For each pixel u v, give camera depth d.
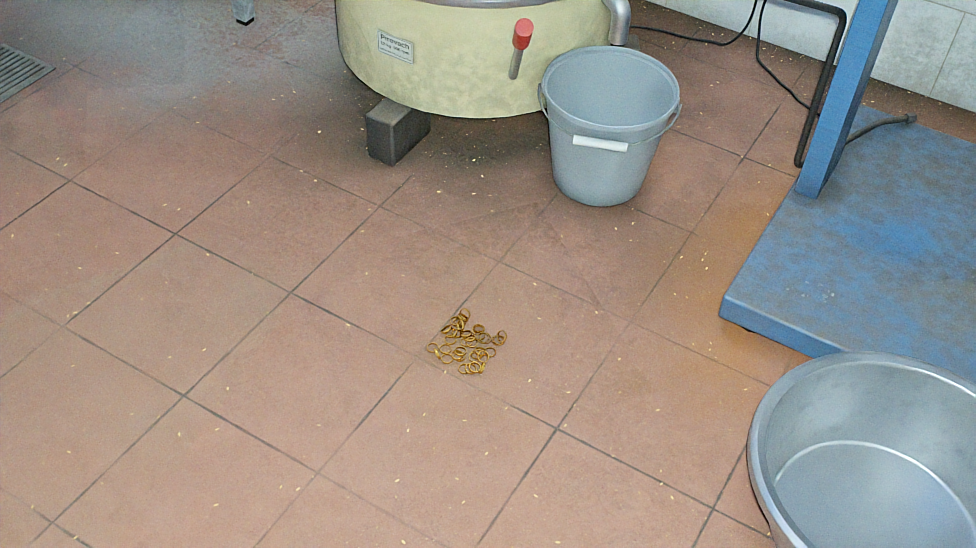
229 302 1.669
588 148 1.745
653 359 1.625
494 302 1.694
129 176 1.867
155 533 1.382
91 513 1.398
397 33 1.778
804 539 1.250
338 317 1.657
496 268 1.748
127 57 2.115
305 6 2.275
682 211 1.867
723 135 2.024
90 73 2.073
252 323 1.641
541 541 1.397
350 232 1.793
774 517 1.271
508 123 2.021
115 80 2.061
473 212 1.841
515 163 1.939
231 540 1.379
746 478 1.481
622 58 1.854
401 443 1.496
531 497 1.444
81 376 1.555
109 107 2.001
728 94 2.118
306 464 1.465
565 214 1.848
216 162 1.904
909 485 1.481
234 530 1.389
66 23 2.189
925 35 2.065
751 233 1.834
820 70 2.190
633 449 1.506
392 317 1.662
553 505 1.436
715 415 1.555
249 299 1.676
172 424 1.502
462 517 1.417
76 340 1.602
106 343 1.600
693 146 1.997
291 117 2.005
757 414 1.377
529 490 1.451
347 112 2.023
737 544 1.407
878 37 1.582
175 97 2.032
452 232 1.803
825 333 1.572
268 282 1.703
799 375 1.425
